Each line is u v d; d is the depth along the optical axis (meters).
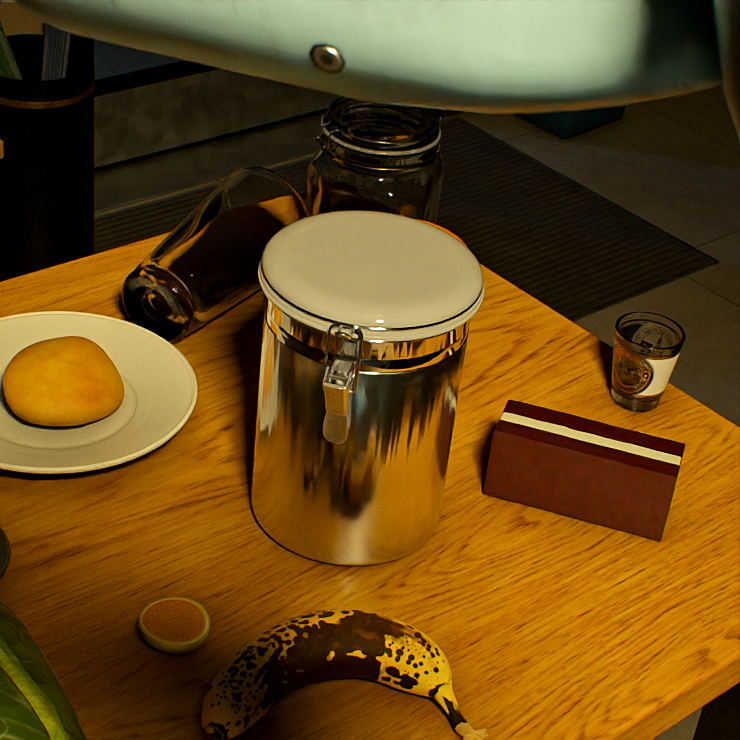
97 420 1.058
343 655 0.859
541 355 1.191
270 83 3.618
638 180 3.657
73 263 1.237
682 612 0.961
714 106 4.069
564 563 0.989
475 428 1.102
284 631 0.857
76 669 0.872
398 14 0.169
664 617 0.956
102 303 1.192
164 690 0.865
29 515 0.977
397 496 0.940
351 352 0.876
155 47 0.189
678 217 3.519
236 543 0.974
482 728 0.864
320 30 0.174
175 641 0.875
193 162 3.501
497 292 1.264
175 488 1.014
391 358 0.879
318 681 0.867
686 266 3.322
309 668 0.853
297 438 0.922
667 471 0.991
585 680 0.904
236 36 0.179
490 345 1.196
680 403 1.154
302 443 0.922
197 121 3.529
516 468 1.021
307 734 0.848
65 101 2.732
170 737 0.837
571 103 0.171
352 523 0.943
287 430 0.925
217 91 3.525
